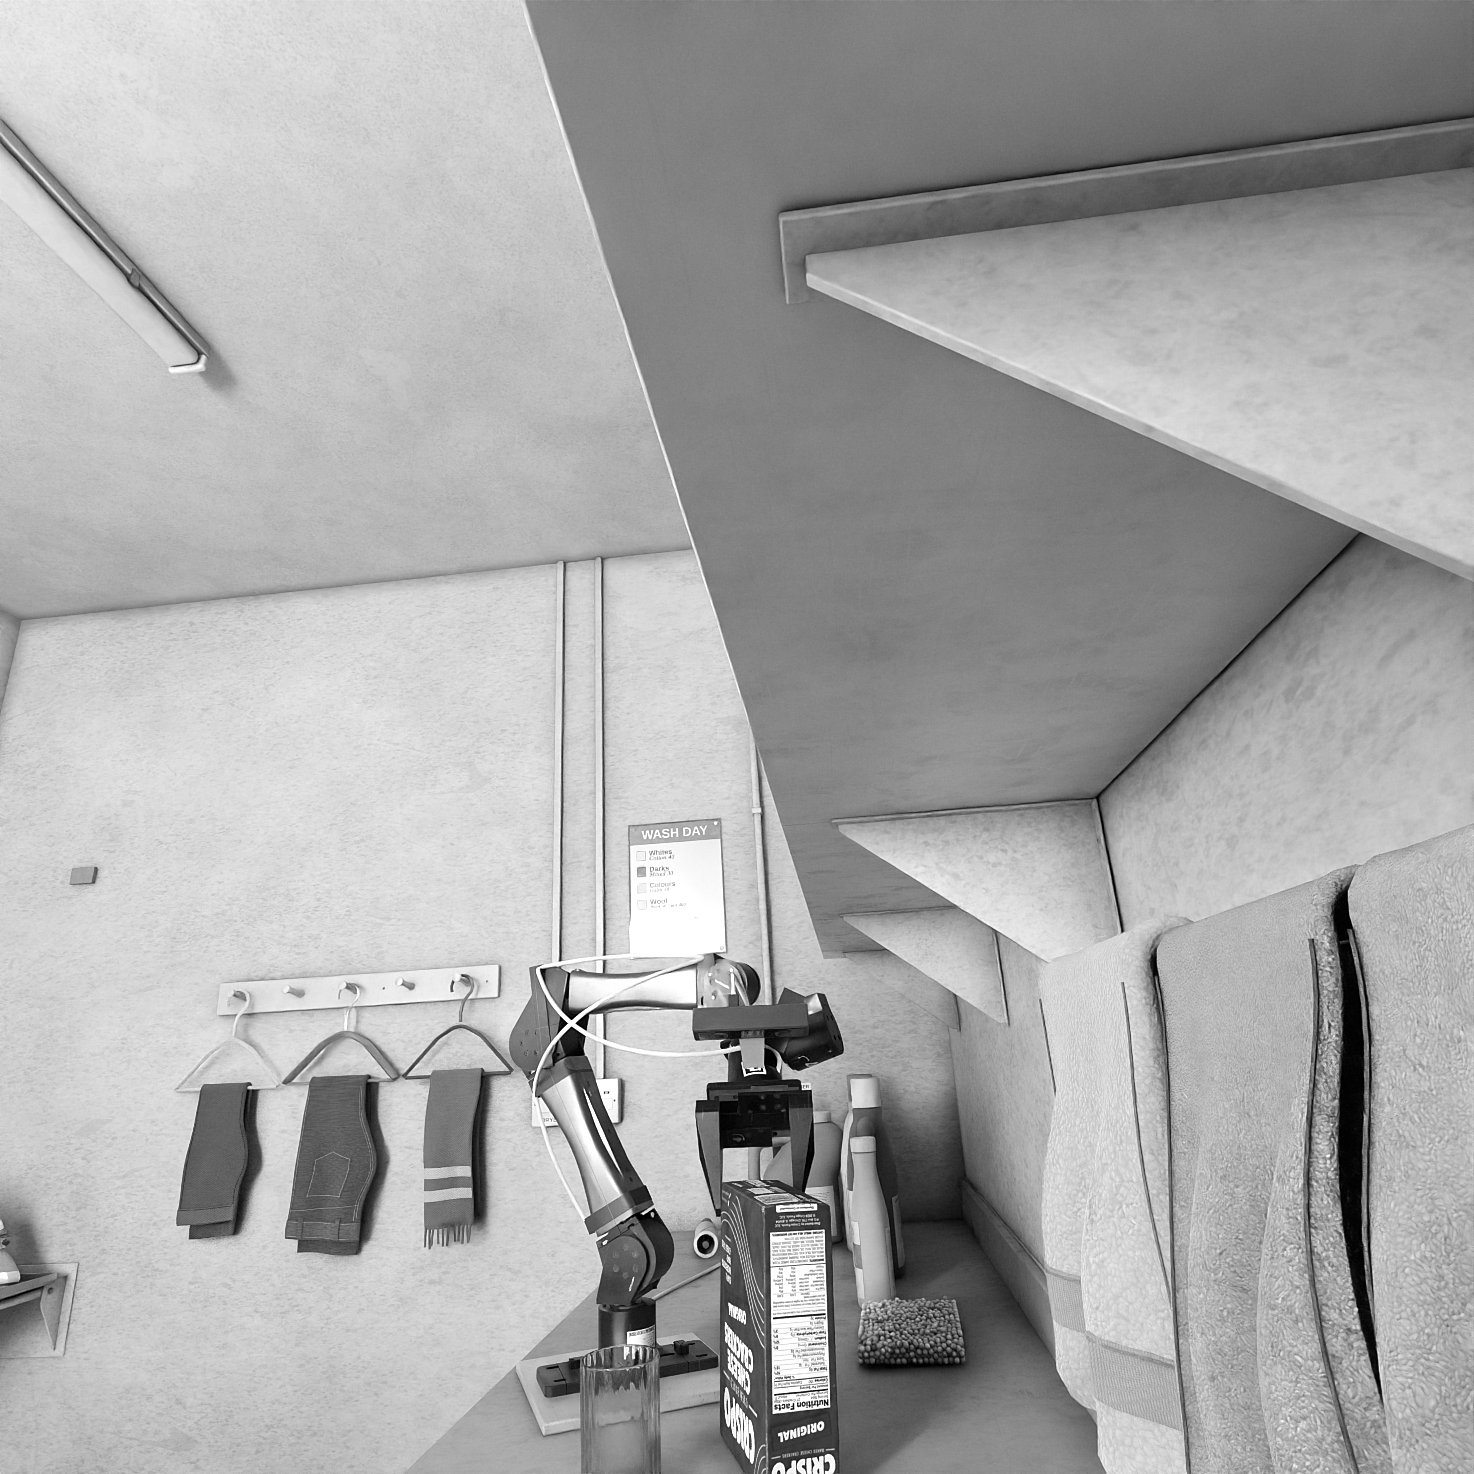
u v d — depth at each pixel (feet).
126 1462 5.985
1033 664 1.444
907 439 0.885
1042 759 1.950
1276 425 0.575
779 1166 5.498
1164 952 1.190
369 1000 6.739
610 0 0.503
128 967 7.080
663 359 0.765
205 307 5.029
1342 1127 0.981
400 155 4.256
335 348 5.366
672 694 7.320
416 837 7.166
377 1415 5.914
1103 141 0.599
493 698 7.482
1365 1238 0.653
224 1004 6.849
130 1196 6.525
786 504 0.980
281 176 4.322
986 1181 5.023
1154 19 0.528
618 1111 6.264
